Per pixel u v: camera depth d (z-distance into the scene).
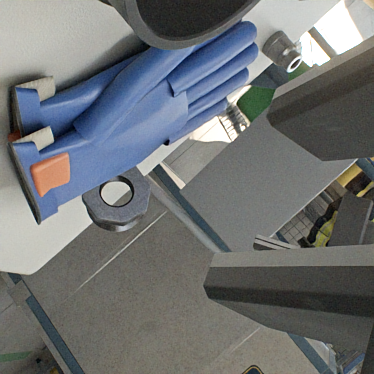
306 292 0.081
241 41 0.453
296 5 0.550
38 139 0.386
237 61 0.477
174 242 1.678
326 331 0.094
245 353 1.558
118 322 1.665
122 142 0.433
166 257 1.674
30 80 0.380
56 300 1.729
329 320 0.083
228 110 2.058
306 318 0.089
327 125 0.115
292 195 1.111
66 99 0.391
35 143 0.386
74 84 0.414
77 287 1.718
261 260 0.096
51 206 0.443
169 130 0.471
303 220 5.482
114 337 1.658
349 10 2.616
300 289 0.082
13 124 0.399
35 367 3.728
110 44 0.406
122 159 0.464
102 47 0.403
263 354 1.545
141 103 0.421
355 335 0.087
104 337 1.666
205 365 1.577
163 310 1.640
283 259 0.090
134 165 0.491
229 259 0.107
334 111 0.109
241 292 0.099
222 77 0.473
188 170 2.823
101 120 0.401
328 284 0.077
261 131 1.123
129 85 0.396
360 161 1.732
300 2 0.551
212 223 1.141
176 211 1.099
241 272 0.101
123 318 1.664
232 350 1.565
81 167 0.433
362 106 0.103
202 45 0.445
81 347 1.676
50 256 0.622
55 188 0.428
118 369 1.634
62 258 1.755
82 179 0.444
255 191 1.125
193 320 1.613
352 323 0.078
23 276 1.774
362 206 0.452
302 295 0.082
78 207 0.574
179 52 0.401
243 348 1.562
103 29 0.389
